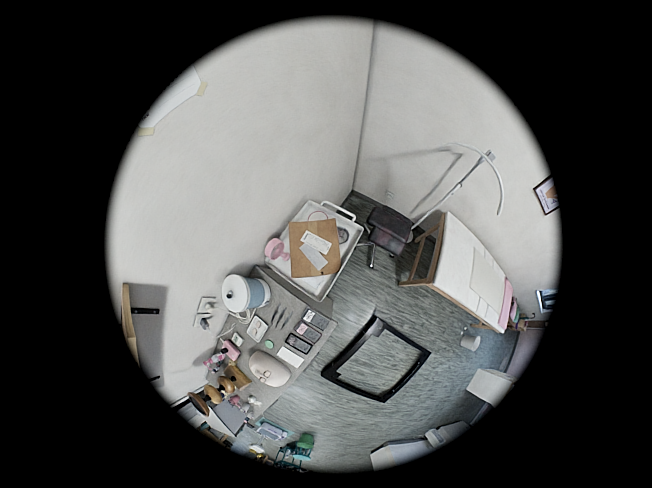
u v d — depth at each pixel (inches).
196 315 10.90
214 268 13.64
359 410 28.16
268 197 18.27
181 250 7.66
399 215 37.40
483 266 25.78
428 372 33.44
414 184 38.51
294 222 26.22
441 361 34.58
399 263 53.51
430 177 31.69
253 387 13.66
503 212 16.13
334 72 8.37
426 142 22.84
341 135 24.77
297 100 9.86
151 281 3.68
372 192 55.72
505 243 20.29
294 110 10.99
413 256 54.33
